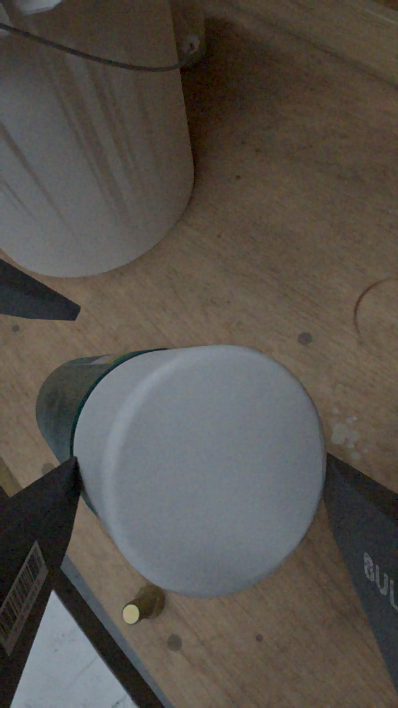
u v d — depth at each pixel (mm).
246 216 495
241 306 454
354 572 101
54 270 490
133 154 381
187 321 458
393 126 509
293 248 470
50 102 300
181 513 98
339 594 346
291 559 361
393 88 531
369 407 396
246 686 333
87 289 493
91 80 305
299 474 111
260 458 106
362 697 319
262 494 106
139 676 421
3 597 83
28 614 92
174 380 98
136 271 491
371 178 487
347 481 103
